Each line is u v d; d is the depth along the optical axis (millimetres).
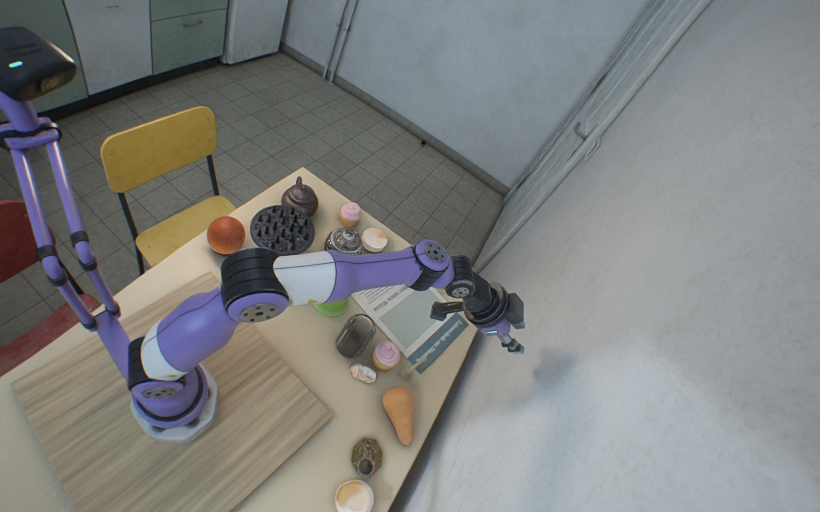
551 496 331
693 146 508
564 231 929
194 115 1003
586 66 2031
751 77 437
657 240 468
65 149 1598
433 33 2380
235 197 1849
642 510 228
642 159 697
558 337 580
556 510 309
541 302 761
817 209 243
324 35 2778
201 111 1017
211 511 483
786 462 173
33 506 417
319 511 555
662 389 295
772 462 178
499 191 2821
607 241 635
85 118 1773
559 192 1273
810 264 224
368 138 2635
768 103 371
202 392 514
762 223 288
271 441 591
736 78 476
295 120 2459
